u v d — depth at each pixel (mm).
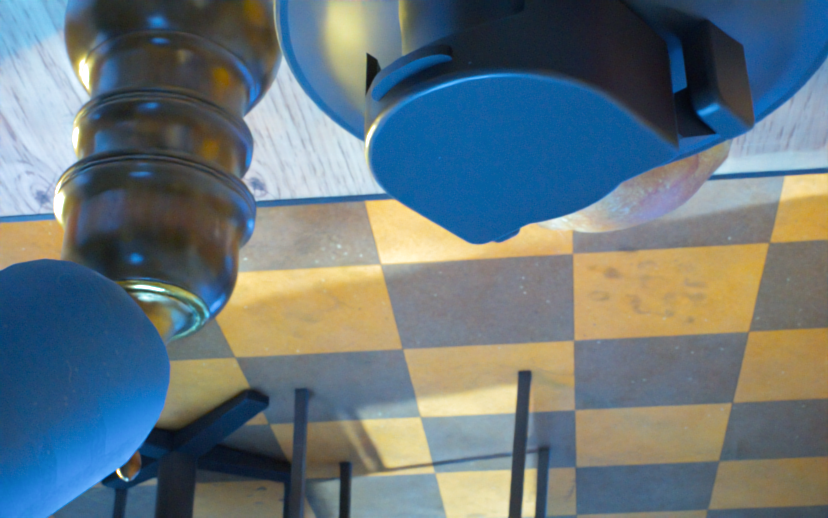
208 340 2397
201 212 386
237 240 401
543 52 192
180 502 2671
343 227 2069
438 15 207
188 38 410
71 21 422
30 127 560
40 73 529
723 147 505
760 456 2884
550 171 212
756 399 2629
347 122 261
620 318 2333
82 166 388
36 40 511
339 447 2828
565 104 197
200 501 3103
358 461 2896
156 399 120
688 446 2834
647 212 505
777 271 2194
